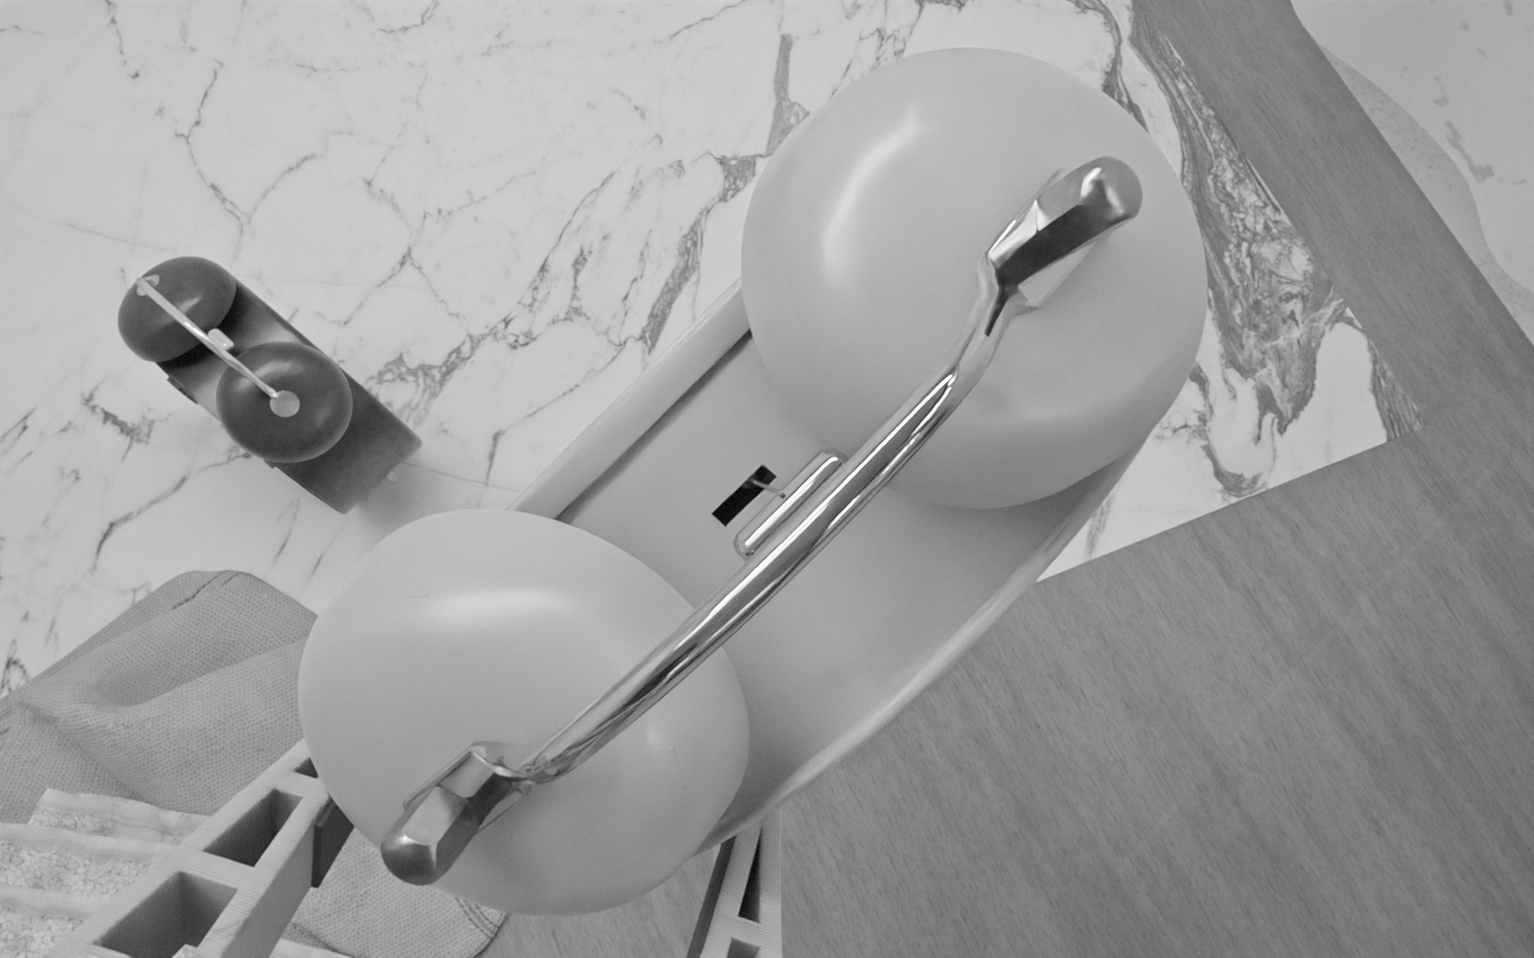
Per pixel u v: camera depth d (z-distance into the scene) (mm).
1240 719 560
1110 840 538
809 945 515
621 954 508
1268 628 576
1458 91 650
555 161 633
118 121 622
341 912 494
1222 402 613
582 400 589
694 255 620
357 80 641
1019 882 529
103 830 494
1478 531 600
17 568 543
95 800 492
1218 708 561
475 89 644
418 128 634
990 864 531
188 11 648
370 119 633
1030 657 563
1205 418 610
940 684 556
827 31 673
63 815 488
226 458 567
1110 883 532
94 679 495
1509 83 625
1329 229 653
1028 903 527
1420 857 545
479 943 502
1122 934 525
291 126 629
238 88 634
